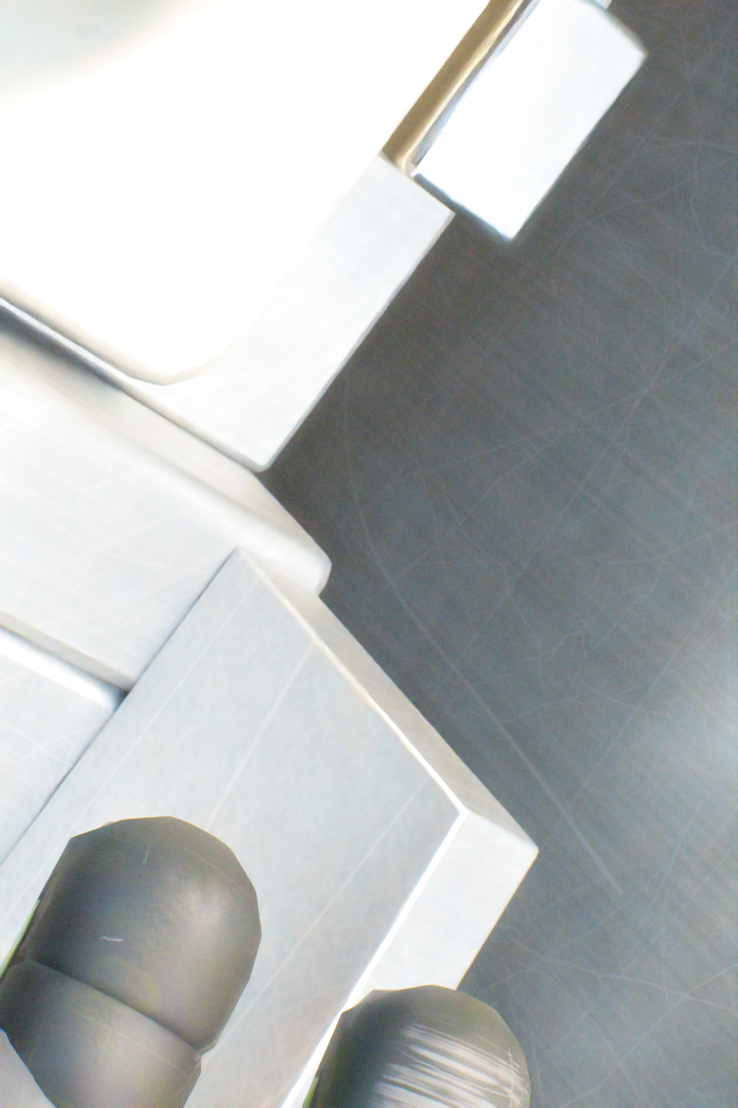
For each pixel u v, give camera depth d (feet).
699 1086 1.218
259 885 1.124
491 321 1.633
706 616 1.369
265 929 1.106
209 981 0.491
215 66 1.203
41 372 1.216
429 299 1.694
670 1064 1.238
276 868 1.121
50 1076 0.476
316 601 1.259
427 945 1.060
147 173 1.212
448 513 1.574
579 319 1.568
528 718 1.435
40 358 1.251
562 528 1.490
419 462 1.620
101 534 1.226
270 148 1.233
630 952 1.294
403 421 1.652
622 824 1.342
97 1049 0.478
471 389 1.615
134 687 1.268
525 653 1.462
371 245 1.351
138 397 1.333
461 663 1.499
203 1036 0.493
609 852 1.339
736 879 1.265
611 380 1.519
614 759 1.369
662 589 1.404
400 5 1.230
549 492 1.513
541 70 1.268
